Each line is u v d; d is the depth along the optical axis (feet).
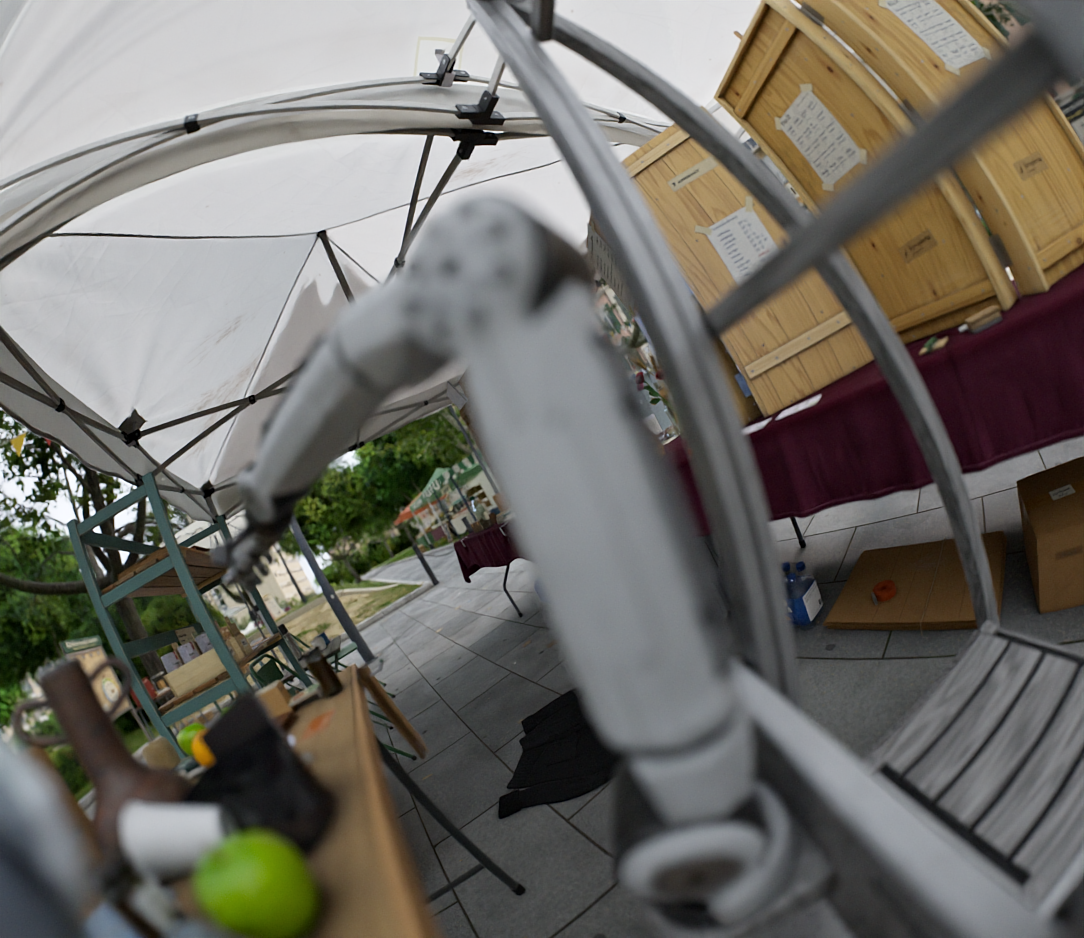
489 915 2.015
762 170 1.276
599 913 1.758
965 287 1.512
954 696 1.046
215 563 1.191
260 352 7.666
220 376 6.578
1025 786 0.429
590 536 0.630
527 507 0.675
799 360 2.874
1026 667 0.795
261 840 0.473
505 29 1.248
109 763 0.617
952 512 1.341
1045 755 0.438
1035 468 2.419
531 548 0.697
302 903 0.401
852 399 2.143
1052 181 0.678
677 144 2.742
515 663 7.277
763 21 1.463
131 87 1.151
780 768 0.865
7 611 24.700
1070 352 0.813
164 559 2.533
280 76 1.988
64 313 2.351
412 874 0.597
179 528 23.108
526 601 10.957
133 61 0.994
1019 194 0.888
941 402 1.629
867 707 2.212
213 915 0.284
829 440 2.404
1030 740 0.545
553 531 0.659
